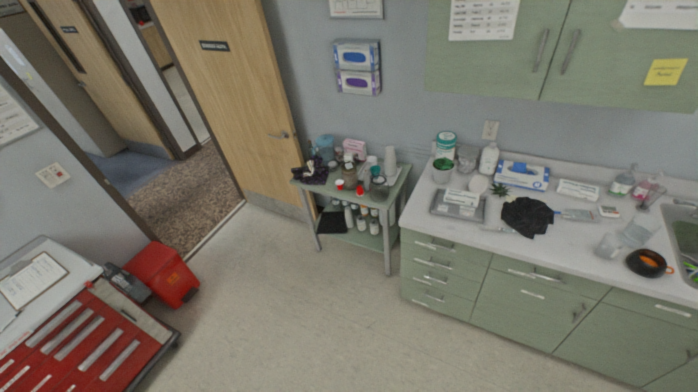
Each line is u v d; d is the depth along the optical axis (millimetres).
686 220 1305
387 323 2044
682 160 1320
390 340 1960
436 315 2045
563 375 1711
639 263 1132
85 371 1541
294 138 2111
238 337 2092
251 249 2662
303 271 2429
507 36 1043
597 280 1188
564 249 1272
